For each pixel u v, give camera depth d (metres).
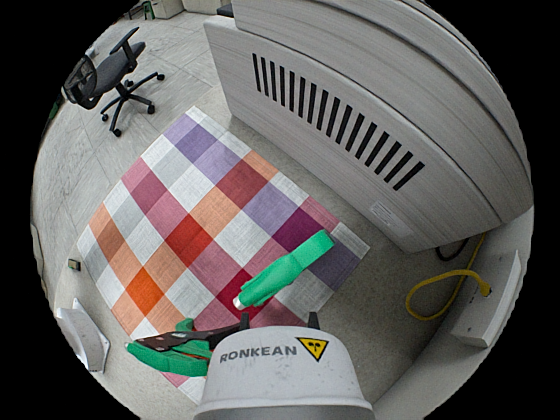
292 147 0.320
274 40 0.166
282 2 0.119
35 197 1.206
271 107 0.270
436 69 0.091
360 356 0.278
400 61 0.107
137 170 0.364
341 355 0.093
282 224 0.333
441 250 0.316
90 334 0.250
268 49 0.181
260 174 0.355
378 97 0.150
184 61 1.459
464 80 0.076
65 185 1.201
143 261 0.320
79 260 0.320
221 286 0.310
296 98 0.220
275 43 0.171
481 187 0.122
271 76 0.215
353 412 0.050
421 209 0.206
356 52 0.125
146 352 0.130
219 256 0.322
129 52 0.824
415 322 0.287
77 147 1.293
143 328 0.289
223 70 0.268
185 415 0.242
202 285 0.311
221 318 0.297
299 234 0.329
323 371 0.079
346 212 0.337
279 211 0.338
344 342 0.285
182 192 0.350
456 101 0.096
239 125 0.383
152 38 1.665
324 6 0.104
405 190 0.206
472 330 0.159
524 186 0.076
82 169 1.226
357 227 0.331
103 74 0.898
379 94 0.143
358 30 0.107
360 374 0.268
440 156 0.141
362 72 0.137
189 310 0.300
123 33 1.924
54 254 1.047
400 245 0.300
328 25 0.118
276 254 0.322
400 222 0.256
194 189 0.351
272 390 0.067
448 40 0.063
